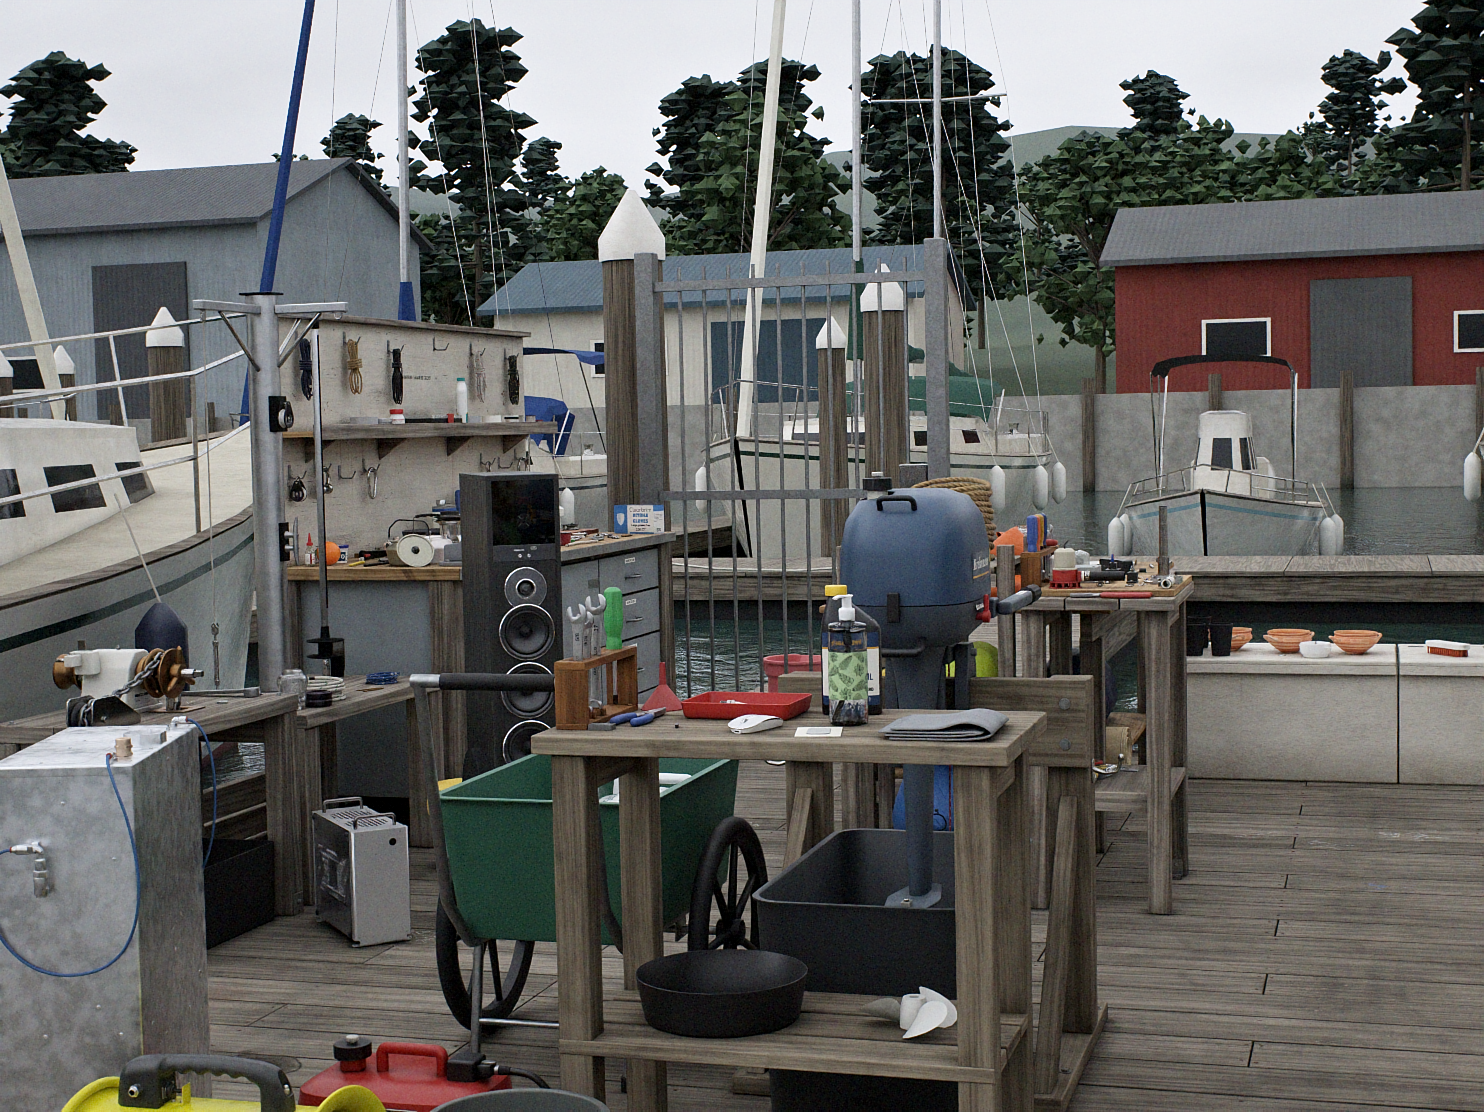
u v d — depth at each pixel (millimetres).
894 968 3865
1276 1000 4832
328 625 7098
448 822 4323
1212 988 4947
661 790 4477
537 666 5860
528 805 4261
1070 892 4338
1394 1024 4627
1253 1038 4542
